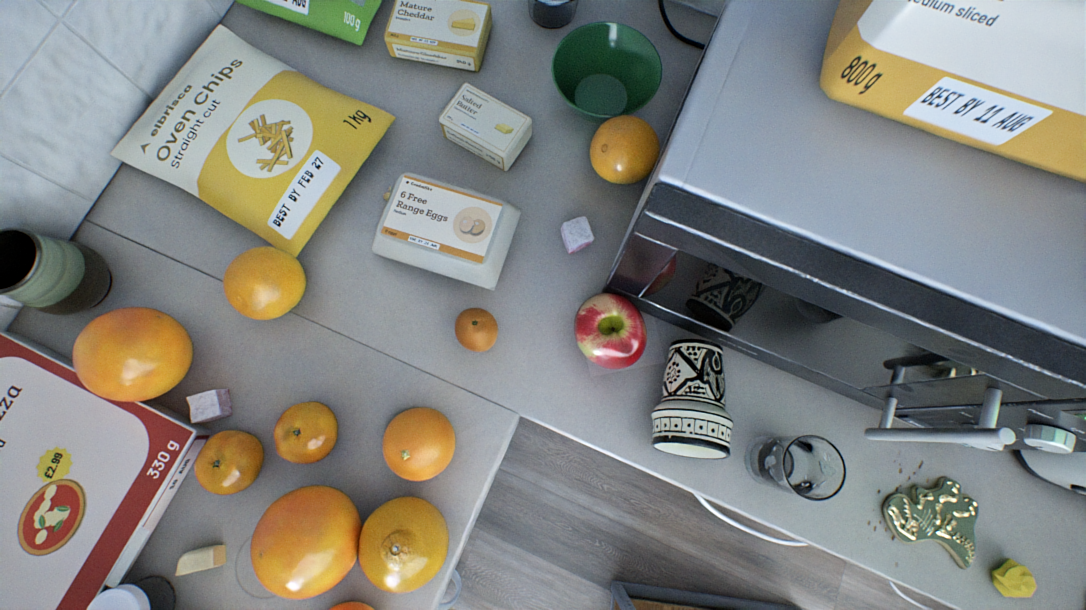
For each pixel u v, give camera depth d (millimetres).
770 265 372
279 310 570
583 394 598
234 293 549
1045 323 357
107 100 614
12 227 538
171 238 642
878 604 1369
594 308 549
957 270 365
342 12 683
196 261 635
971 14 294
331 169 627
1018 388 390
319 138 622
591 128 681
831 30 386
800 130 391
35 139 559
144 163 629
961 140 370
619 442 586
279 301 562
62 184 606
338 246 640
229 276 550
